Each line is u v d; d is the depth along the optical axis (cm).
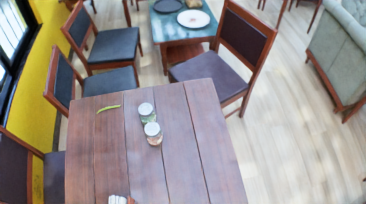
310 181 137.4
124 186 72.2
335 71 156.1
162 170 75.4
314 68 202.6
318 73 198.5
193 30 163.6
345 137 154.6
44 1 150.3
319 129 161.8
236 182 71.6
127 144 81.4
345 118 157.0
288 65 204.7
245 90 134.2
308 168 143.6
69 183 72.3
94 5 261.8
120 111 89.8
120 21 255.2
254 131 165.2
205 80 97.4
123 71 153.9
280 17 214.4
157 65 207.7
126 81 148.5
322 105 175.6
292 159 149.4
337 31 140.4
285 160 149.6
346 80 142.5
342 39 136.2
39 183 119.4
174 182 72.8
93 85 148.0
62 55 127.2
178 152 79.1
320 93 183.6
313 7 284.3
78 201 68.4
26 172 89.9
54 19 174.8
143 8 270.1
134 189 71.6
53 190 98.1
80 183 72.5
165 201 69.0
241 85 133.1
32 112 129.5
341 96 152.3
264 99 181.8
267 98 182.3
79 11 152.9
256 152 155.3
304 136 159.5
